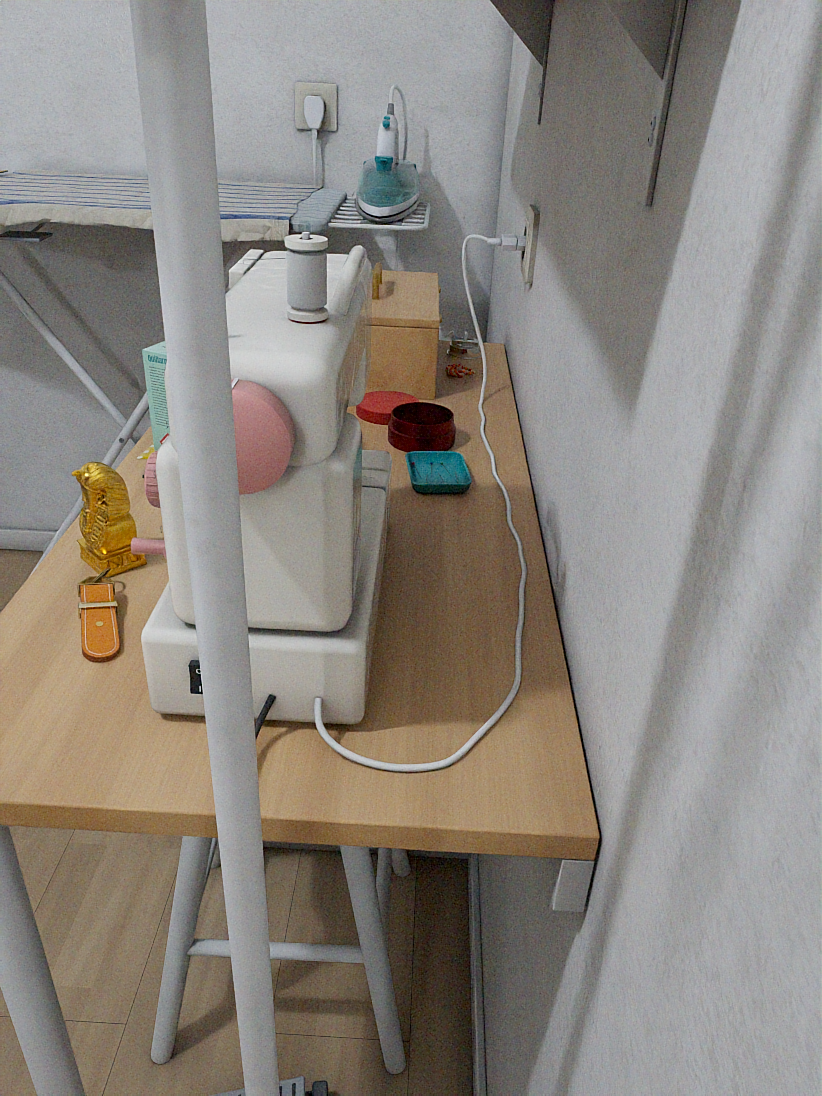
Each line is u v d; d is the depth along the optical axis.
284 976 1.208
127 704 0.583
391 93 1.521
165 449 0.479
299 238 0.489
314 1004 1.175
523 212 1.189
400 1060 1.093
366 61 1.605
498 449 0.992
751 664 0.297
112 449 1.736
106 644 0.629
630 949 0.431
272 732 0.566
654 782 0.406
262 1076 0.509
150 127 0.250
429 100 1.634
